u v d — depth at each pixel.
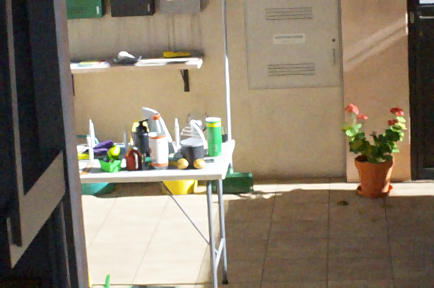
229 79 8.097
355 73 7.864
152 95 8.166
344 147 8.140
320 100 8.079
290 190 7.956
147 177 5.743
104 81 8.171
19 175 2.391
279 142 8.170
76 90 8.202
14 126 2.366
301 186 8.029
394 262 6.572
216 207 7.692
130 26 8.068
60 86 2.804
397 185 7.931
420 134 7.933
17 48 2.849
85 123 8.251
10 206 2.427
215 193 7.982
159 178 5.739
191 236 7.178
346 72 7.867
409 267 6.486
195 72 8.105
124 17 8.057
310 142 8.152
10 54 2.352
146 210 7.708
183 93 8.145
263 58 8.041
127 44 8.098
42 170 2.673
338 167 8.176
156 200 7.903
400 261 6.582
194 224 6.088
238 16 7.992
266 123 8.146
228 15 7.996
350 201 7.659
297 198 7.781
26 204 2.499
